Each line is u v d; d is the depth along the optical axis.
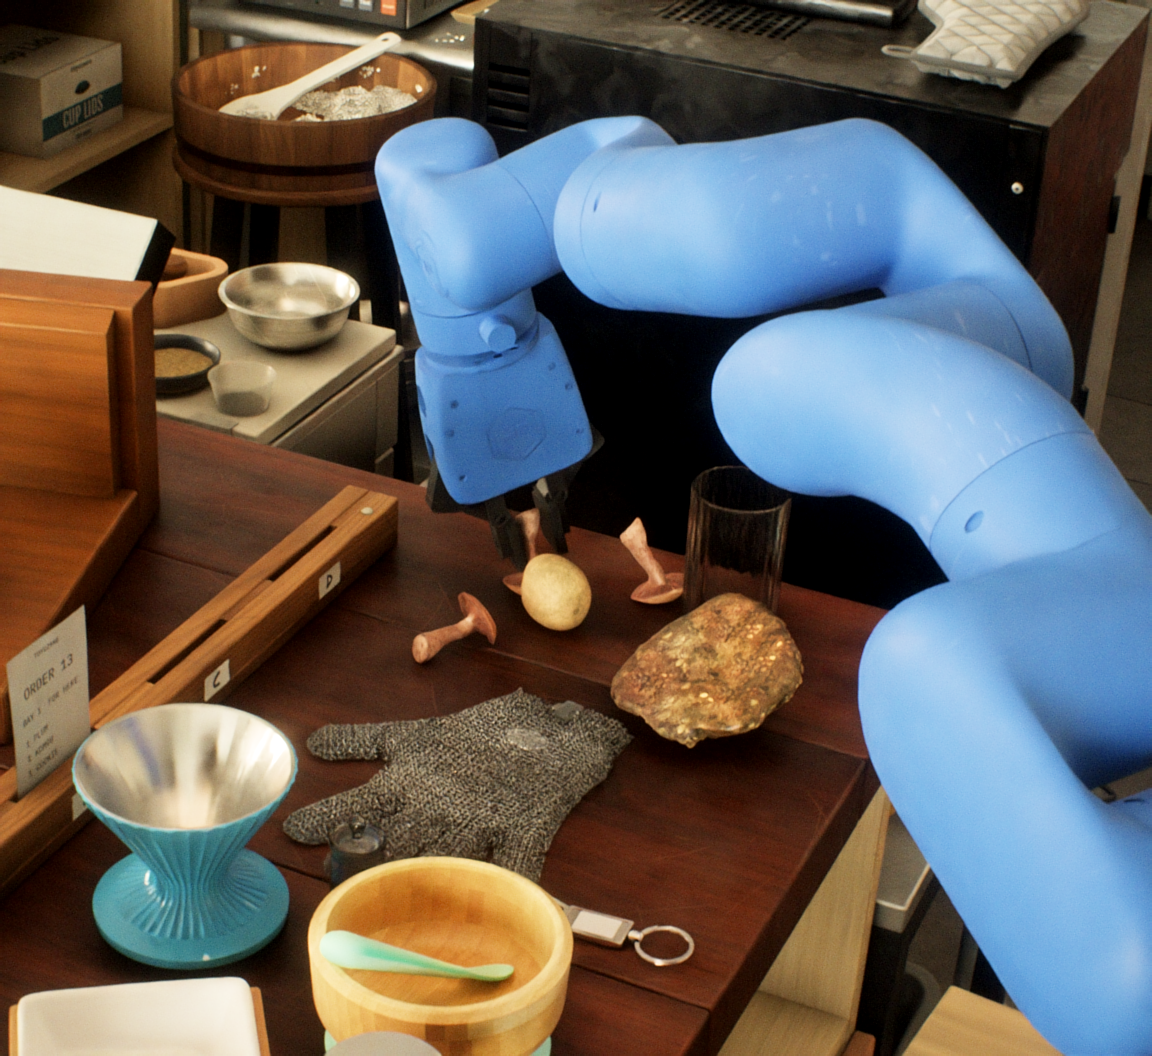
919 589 1.815
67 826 1.284
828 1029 1.692
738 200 1.065
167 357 2.149
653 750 1.400
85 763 1.183
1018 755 0.823
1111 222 1.966
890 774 0.883
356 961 1.087
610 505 1.905
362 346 2.224
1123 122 1.902
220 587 1.543
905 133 1.654
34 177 3.144
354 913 1.163
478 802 1.325
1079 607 0.868
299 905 1.252
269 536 1.606
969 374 0.945
